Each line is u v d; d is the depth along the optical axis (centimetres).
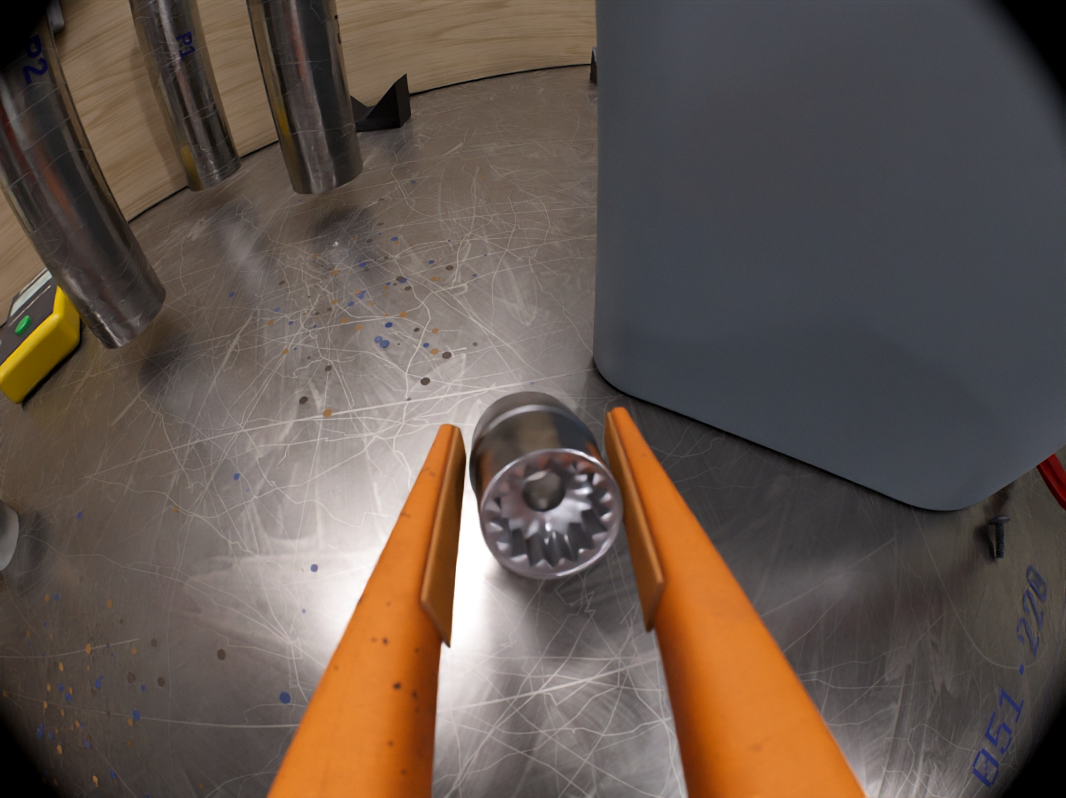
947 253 6.9
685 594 5.1
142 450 15.3
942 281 7.5
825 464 15.0
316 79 18.0
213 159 24.9
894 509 14.3
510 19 41.6
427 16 35.7
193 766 8.2
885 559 13.1
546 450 7.2
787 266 9.9
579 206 26.2
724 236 10.2
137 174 26.9
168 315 20.6
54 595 10.4
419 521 6.8
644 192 10.3
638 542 6.5
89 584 11.2
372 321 19.9
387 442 16.1
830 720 9.8
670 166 9.4
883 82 5.2
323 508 14.5
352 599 12.7
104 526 12.9
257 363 18.3
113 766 7.0
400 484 15.2
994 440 9.4
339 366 18.3
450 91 43.0
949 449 10.9
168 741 8.5
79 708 7.9
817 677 10.8
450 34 39.1
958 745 7.6
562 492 8.9
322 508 14.5
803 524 14.2
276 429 16.3
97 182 11.5
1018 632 9.6
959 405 9.6
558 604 12.9
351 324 19.8
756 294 11.1
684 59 7.1
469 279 21.6
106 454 15.0
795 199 8.4
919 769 7.6
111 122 21.4
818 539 13.8
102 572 11.7
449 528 7.3
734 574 13.3
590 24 48.4
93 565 11.7
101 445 15.2
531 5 41.4
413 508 7.1
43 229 9.7
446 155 30.9
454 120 36.2
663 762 9.7
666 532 6.1
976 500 12.8
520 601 12.9
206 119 22.3
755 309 11.5
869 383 11.2
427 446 16.1
